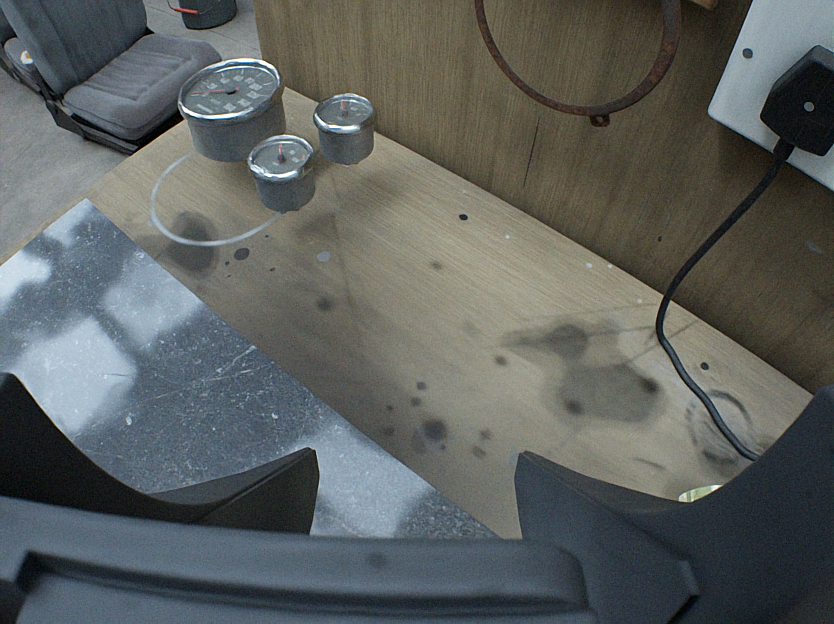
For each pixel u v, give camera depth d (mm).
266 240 552
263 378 467
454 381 472
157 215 570
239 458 427
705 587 51
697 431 448
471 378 474
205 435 437
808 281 412
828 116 264
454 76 528
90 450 423
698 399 464
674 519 60
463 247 552
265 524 99
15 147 1985
